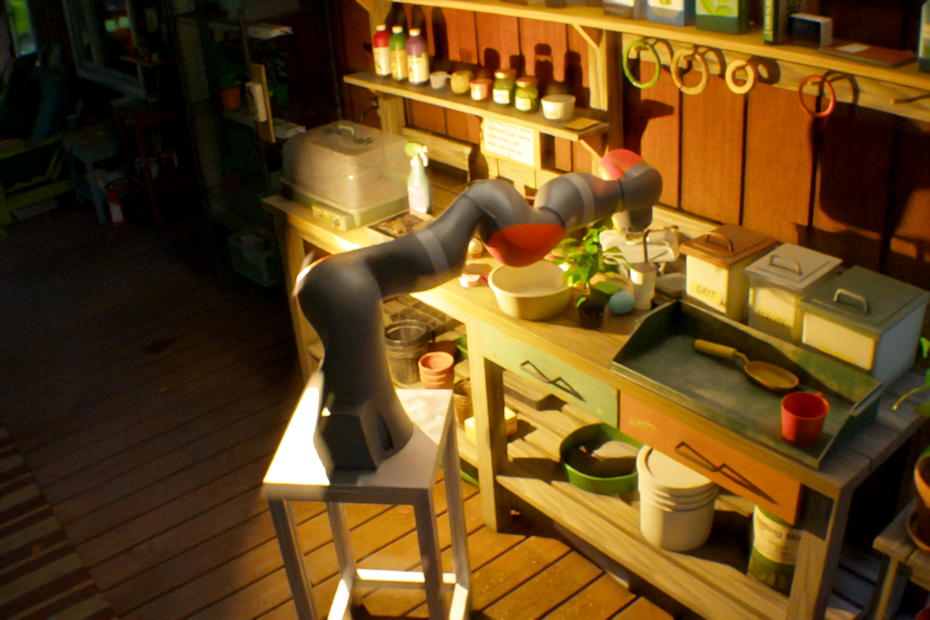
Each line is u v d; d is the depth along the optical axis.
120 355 4.239
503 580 2.783
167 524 3.126
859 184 2.176
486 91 2.948
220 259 5.119
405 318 3.724
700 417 1.995
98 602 2.779
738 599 2.309
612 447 2.940
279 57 4.311
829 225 2.293
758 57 2.225
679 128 2.586
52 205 6.193
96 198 5.735
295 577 2.193
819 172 2.271
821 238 2.328
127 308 4.681
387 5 3.390
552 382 2.358
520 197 2.096
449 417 2.285
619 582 2.705
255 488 3.282
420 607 2.709
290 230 3.406
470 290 2.625
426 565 2.102
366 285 1.945
